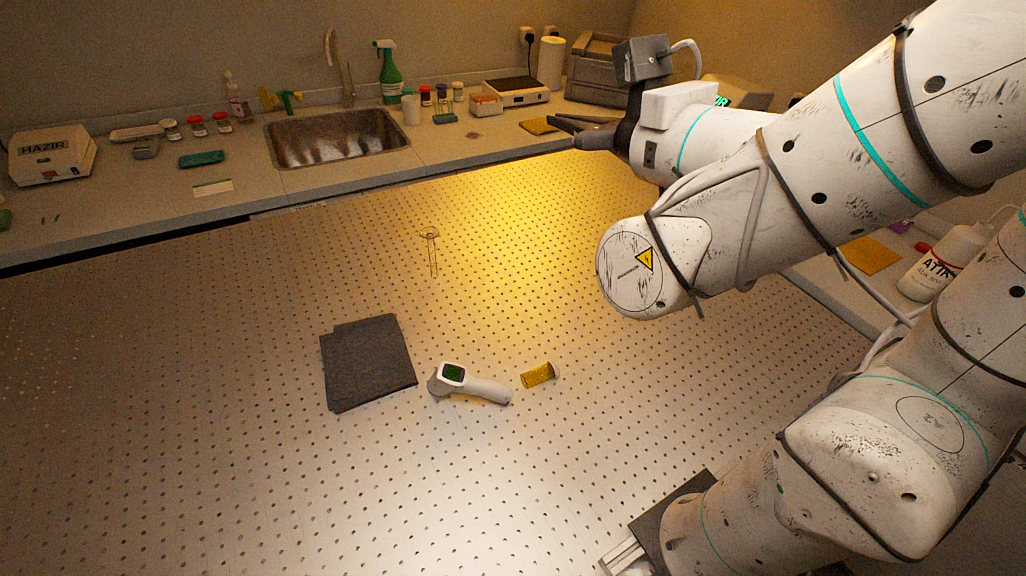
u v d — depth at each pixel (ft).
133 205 3.755
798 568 1.399
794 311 3.426
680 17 6.320
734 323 3.277
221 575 1.890
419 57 5.847
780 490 1.233
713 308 3.378
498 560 2.026
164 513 2.047
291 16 4.822
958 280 1.006
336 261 3.427
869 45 4.452
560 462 2.393
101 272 3.142
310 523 2.073
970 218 4.176
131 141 4.546
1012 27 0.575
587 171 4.803
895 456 0.952
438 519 2.134
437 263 3.521
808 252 0.948
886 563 4.007
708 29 5.994
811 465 1.106
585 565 2.038
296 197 4.130
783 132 0.877
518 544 2.082
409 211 3.992
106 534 1.981
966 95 0.629
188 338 2.787
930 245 4.303
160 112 4.722
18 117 4.206
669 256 1.098
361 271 3.367
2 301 2.875
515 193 4.357
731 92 4.929
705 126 1.359
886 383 1.150
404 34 5.555
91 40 4.119
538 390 2.718
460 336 2.980
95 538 1.945
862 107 0.740
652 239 1.135
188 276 3.183
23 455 2.177
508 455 2.399
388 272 3.383
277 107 5.295
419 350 2.867
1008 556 3.102
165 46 4.438
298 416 2.464
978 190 0.731
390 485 2.233
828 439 1.046
